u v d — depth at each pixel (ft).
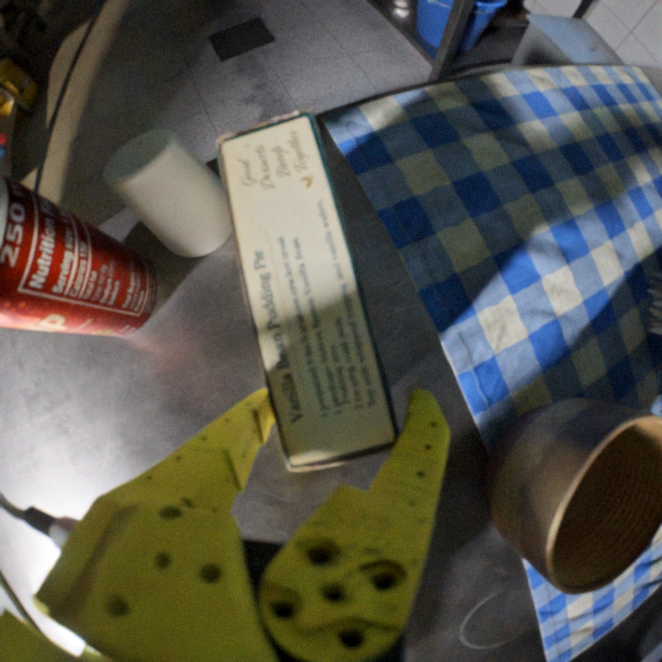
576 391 0.591
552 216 0.615
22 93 3.466
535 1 2.647
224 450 0.279
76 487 0.596
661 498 0.337
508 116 0.636
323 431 0.312
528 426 0.492
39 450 0.603
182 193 0.447
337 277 0.321
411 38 2.994
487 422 0.591
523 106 0.638
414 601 0.568
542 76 0.646
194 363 0.611
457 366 0.600
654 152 0.627
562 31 1.882
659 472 0.358
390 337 0.609
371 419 0.310
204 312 0.618
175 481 0.237
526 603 0.558
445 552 0.577
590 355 0.595
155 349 0.615
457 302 0.607
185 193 0.453
